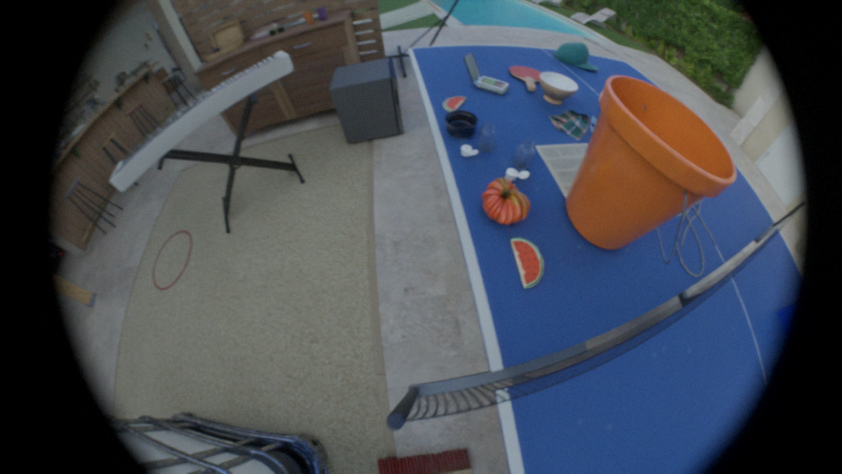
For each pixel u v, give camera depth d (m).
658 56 4.179
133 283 1.116
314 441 0.728
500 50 1.016
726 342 0.258
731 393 0.192
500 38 3.297
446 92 0.756
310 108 1.878
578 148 0.590
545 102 0.724
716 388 0.213
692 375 0.248
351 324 1.062
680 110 0.281
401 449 0.742
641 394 0.259
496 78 0.821
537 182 0.523
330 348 0.995
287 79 1.597
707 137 0.243
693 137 0.273
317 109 1.898
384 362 0.964
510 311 0.372
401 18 2.082
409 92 2.200
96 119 1.290
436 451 0.735
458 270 1.201
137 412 0.594
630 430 0.228
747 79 2.166
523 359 0.327
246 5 1.265
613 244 0.390
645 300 0.352
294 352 0.975
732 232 0.406
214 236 1.360
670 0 3.072
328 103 1.879
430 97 0.740
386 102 1.529
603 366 0.301
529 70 0.852
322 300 1.128
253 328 1.029
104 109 1.315
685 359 0.270
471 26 3.749
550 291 0.385
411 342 1.013
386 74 1.413
